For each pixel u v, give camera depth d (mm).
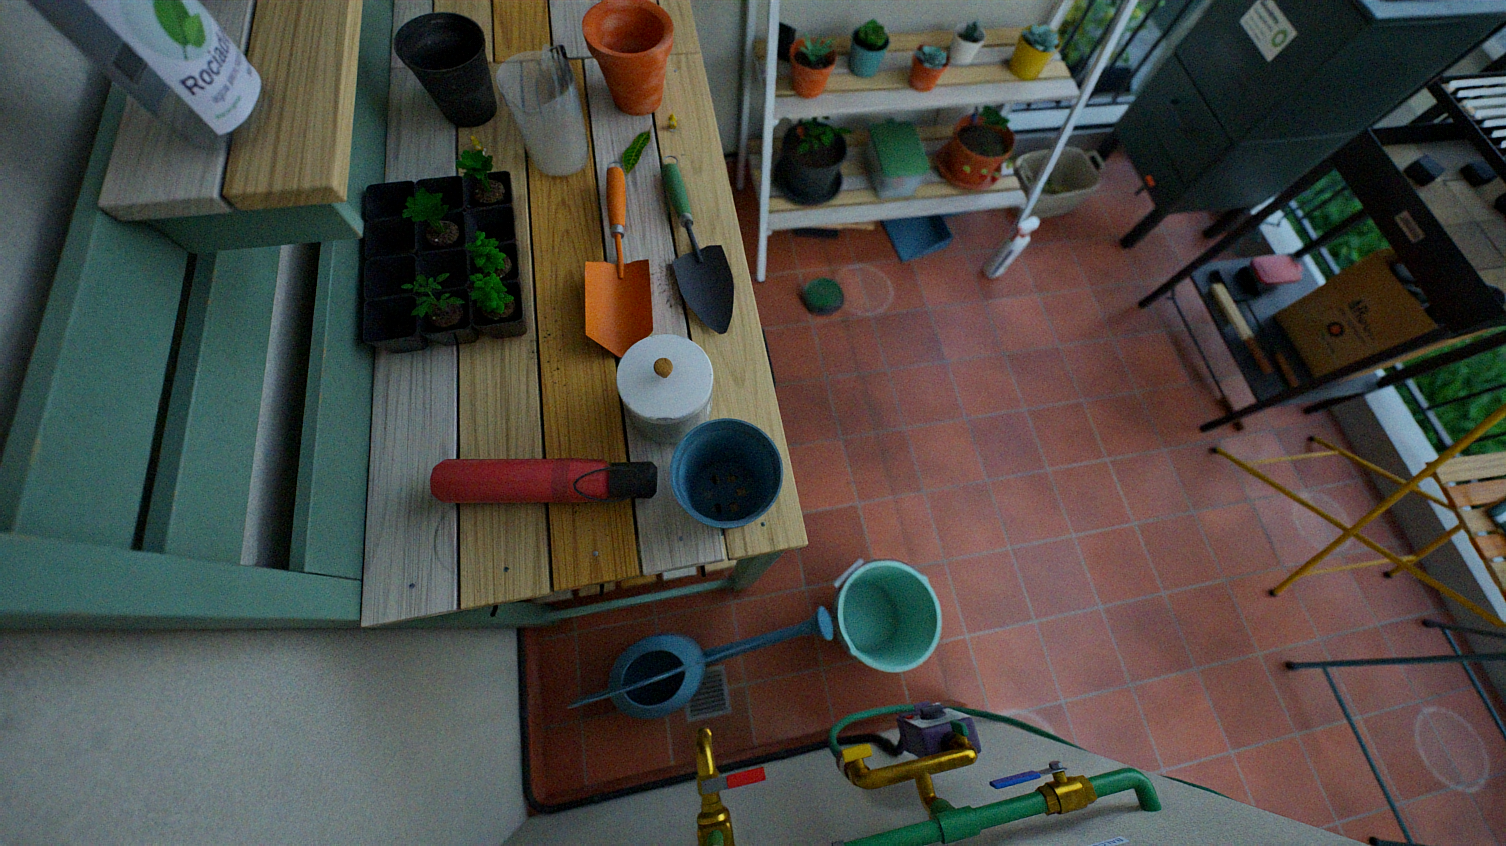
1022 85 1480
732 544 657
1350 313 1469
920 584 1296
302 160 418
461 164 704
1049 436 1689
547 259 777
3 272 373
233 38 455
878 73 1450
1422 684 1512
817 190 1646
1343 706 1411
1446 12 1246
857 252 1878
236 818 485
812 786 983
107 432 375
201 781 458
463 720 934
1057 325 1839
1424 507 1617
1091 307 1877
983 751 986
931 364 1745
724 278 765
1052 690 1427
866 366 1723
